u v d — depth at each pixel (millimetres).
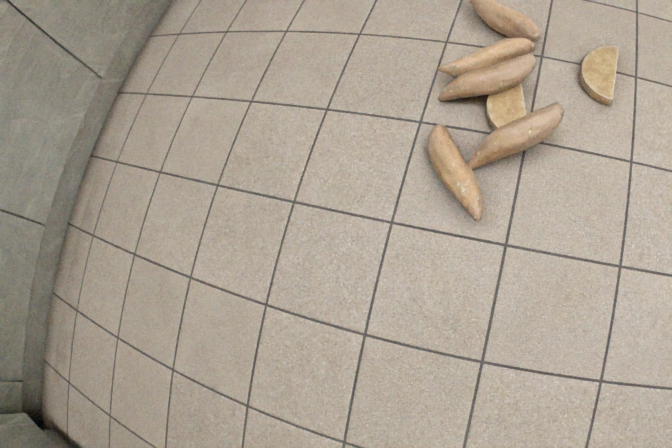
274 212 683
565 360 620
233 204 687
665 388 605
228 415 581
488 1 735
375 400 600
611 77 725
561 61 767
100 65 647
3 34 335
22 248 495
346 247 667
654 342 626
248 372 605
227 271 653
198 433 567
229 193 693
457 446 582
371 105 740
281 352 617
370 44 780
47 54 474
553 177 701
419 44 778
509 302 645
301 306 639
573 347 626
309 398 597
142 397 576
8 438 324
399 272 657
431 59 767
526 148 660
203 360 606
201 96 756
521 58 671
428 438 585
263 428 579
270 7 823
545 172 704
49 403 542
